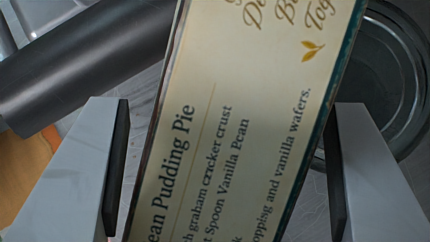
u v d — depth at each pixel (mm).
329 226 411
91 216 139
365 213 140
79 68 232
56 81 232
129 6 231
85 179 146
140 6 231
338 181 149
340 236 147
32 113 235
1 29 248
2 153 434
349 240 139
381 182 146
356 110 162
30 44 240
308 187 414
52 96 234
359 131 157
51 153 431
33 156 431
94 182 145
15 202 430
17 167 432
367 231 136
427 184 407
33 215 139
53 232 136
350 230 138
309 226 412
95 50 231
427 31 417
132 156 427
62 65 231
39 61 232
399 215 139
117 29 231
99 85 237
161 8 230
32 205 140
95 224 137
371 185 145
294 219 413
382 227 137
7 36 249
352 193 144
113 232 148
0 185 432
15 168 432
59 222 137
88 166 149
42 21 333
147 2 231
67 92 235
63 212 139
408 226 137
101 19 232
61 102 236
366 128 158
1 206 430
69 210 140
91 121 159
